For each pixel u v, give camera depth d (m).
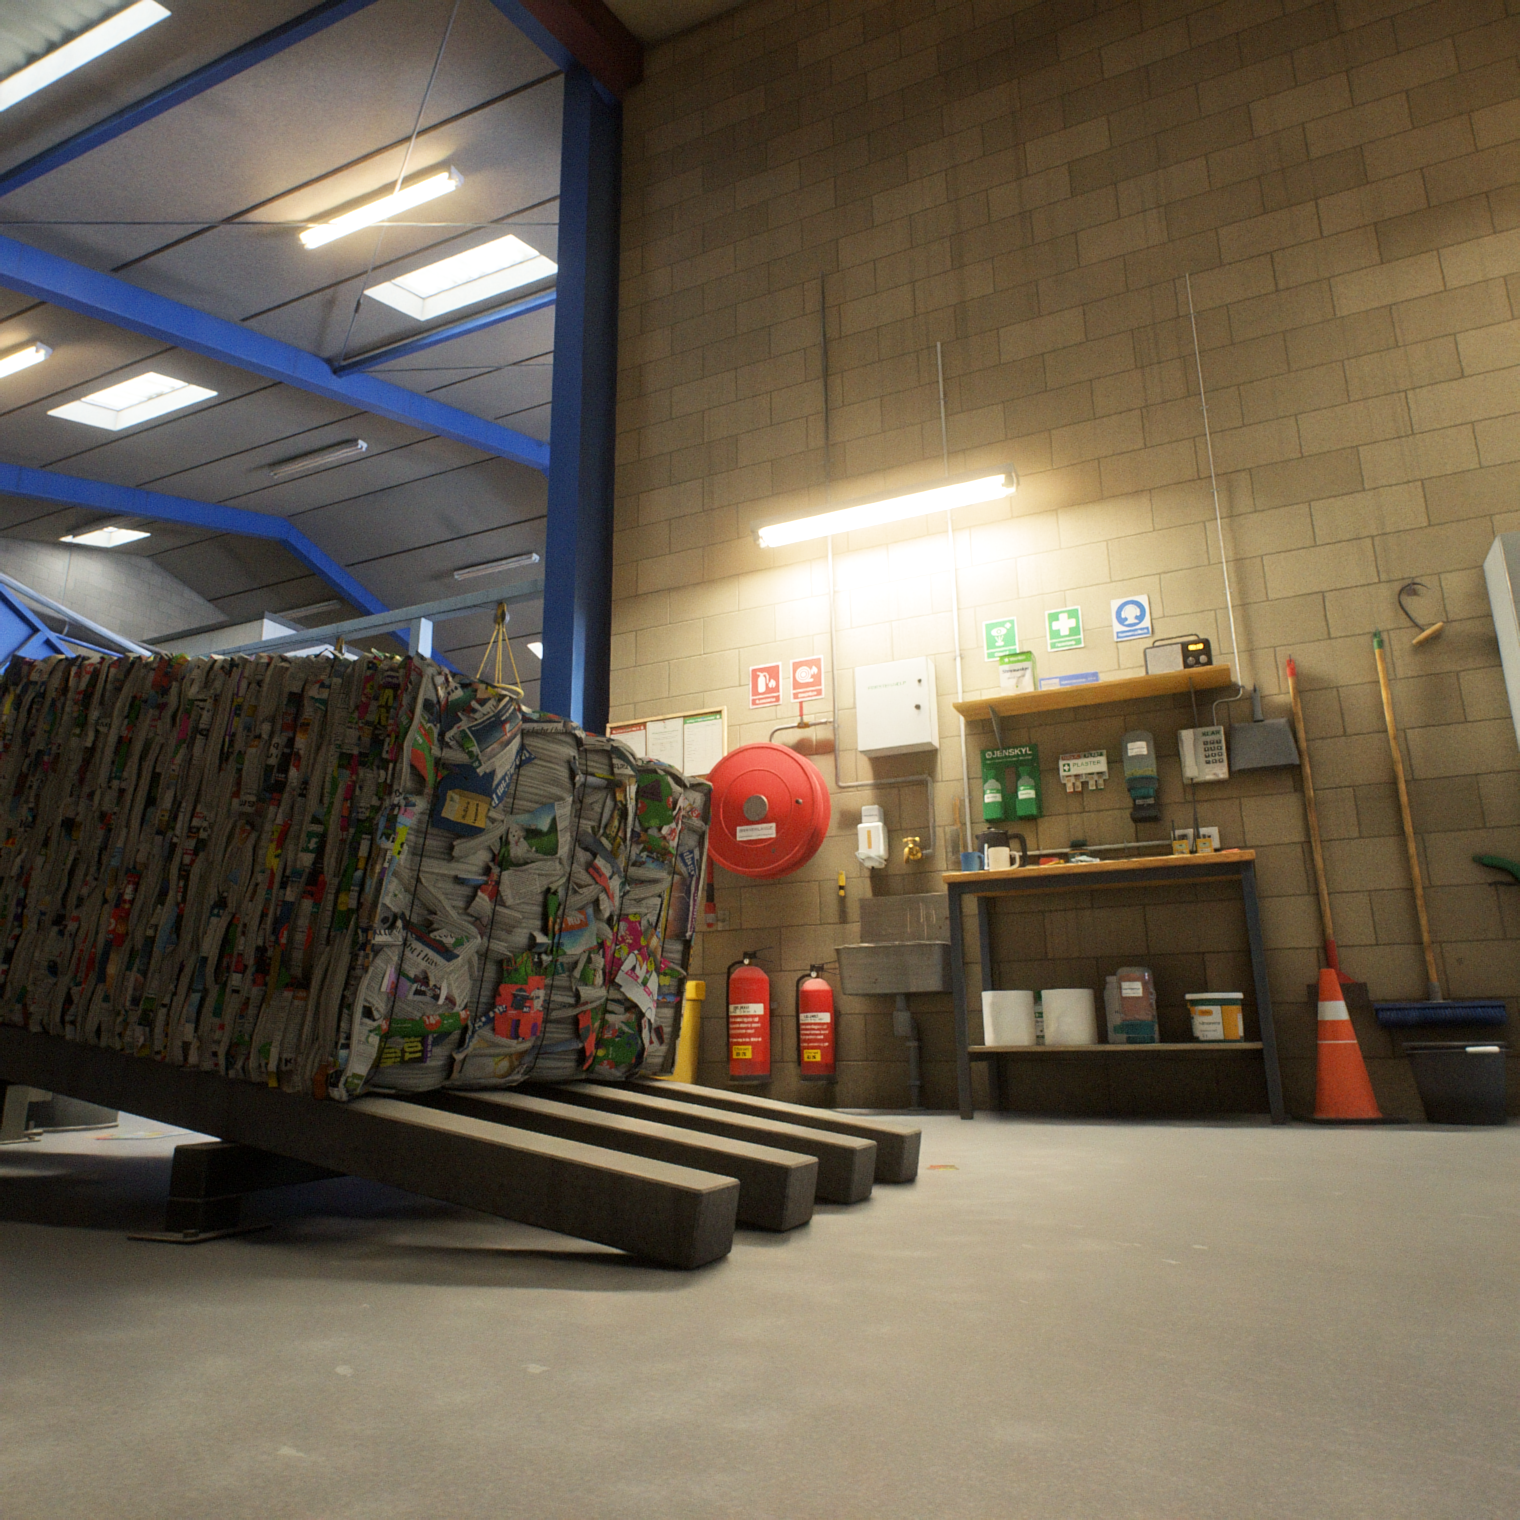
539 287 10.059
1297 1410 0.852
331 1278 1.395
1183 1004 4.166
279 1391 0.939
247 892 1.835
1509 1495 0.691
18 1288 1.365
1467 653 4.027
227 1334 1.130
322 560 17.150
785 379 5.606
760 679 5.268
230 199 8.026
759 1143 2.025
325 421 12.750
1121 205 5.026
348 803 1.788
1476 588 4.062
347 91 6.998
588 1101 2.196
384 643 19.364
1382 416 4.338
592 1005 2.264
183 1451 0.803
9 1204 2.121
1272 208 4.720
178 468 13.718
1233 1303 1.192
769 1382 0.943
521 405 13.053
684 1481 0.733
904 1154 2.209
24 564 15.909
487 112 7.396
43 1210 2.033
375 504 16.055
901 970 4.298
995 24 5.549
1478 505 4.122
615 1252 1.538
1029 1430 0.818
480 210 8.615
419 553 16.982
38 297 8.395
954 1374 0.957
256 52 6.334
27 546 15.980
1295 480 4.424
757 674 5.282
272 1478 0.750
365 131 7.431
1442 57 4.556
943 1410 0.865
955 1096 4.447
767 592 5.365
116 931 1.948
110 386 11.015
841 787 4.924
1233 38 4.976
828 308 5.592
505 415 13.308
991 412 5.069
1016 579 4.834
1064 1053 4.307
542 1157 1.527
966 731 4.775
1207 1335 1.067
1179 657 4.311
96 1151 3.210
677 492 5.737
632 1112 2.149
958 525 5.012
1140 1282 1.300
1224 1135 3.149
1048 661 4.690
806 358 5.580
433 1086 1.894
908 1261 1.444
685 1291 1.291
